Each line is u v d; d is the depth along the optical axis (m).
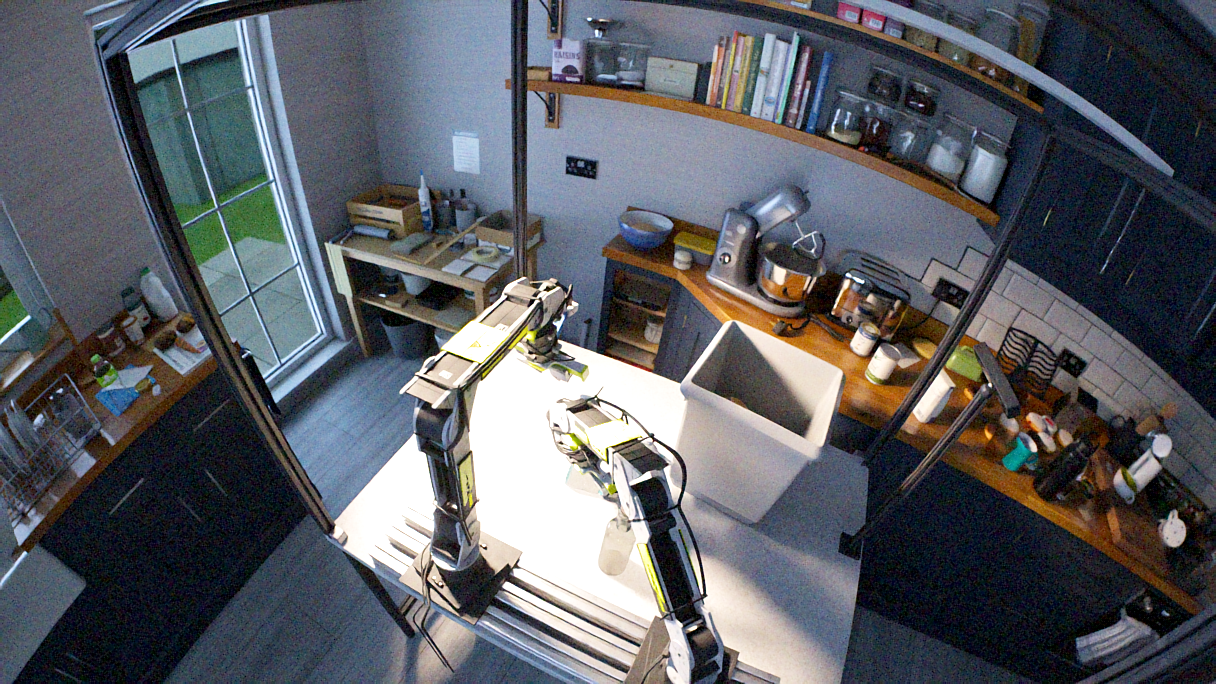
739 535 1.047
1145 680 0.157
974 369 1.267
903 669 1.505
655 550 0.743
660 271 1.632
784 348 0.976
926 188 0.974
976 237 1.091
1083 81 0.423
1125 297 0.653
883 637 1.604
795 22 0.573
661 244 1.635
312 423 2.293
